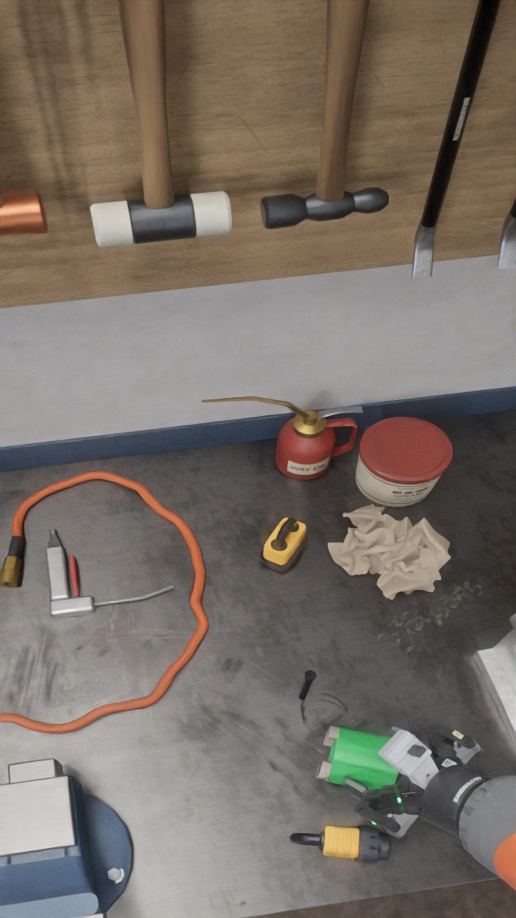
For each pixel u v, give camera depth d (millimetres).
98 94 659
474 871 960
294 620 1110
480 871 960
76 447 1196
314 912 1702
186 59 643
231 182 757
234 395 1142
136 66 595
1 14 592
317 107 698
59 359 1017
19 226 696
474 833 775
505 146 764
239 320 998
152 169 675
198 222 719
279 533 1066
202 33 626
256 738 1035
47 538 1172
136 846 975
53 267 822
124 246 810
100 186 741
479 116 730
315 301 986
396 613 1114
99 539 1171
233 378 1105
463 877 957
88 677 1074
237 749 1029
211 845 975
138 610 1119
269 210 728
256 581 1138
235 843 976
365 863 965
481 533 1172
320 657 1085
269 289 955
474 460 1230
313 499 1200
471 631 1101
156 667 1080
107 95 661
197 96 673
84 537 1172
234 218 797
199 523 1182
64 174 724
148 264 837
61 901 813
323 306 996
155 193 696
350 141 735
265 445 1245
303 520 1183
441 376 1172
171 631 1104
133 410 1140
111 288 861
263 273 873
